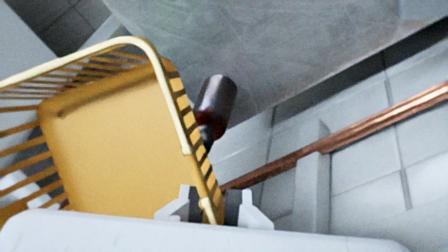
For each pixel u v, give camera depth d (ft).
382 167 1.435
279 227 1.533
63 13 5.321
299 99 2.101
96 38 4.072
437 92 1.358
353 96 1.837
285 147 1.875
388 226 1.083
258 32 1.587
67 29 5.424
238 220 0.942
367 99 1.760
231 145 2.186
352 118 1.730
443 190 1.221
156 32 1.652
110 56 5.526
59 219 0.794
